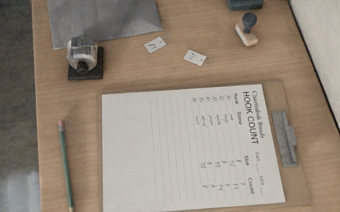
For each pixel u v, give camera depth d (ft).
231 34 2.906
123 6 3.003
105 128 2.574
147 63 2.801
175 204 2.366
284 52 2.840
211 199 2.379
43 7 3.012
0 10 6.826
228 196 2.386
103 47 2.823
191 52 2.835
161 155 2.496
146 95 2.676
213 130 2.568
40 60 2.812
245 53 2.836
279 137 2.548
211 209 2.359
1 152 5.737
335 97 2.588
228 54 2.833
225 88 2.698
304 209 2.369
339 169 2.474
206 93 2.682
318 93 2.700
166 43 2.873
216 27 2.933
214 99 2.663
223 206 2.361
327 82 2.661
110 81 2.739
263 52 2.840
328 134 2.573
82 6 3.003
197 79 2.746
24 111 6.014
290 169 2.463
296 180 2.434
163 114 2.616
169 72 2.770
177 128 2.574
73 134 2.573
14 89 6.174
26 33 6.623
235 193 2.394
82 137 2.564
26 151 5.744
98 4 3.011
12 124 5.923
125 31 2.905
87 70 2.638
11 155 5.718
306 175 2.457
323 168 2.476
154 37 2.895
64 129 2.588
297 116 2.627
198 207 2.359
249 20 2.720
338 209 2.369
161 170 2.455
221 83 2.733
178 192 2.397
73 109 2.649
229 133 2.559
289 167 2.469
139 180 2.428
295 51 2.843
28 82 6.227
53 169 2.474
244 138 2.544
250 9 3.003
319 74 2.753
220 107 2.638
